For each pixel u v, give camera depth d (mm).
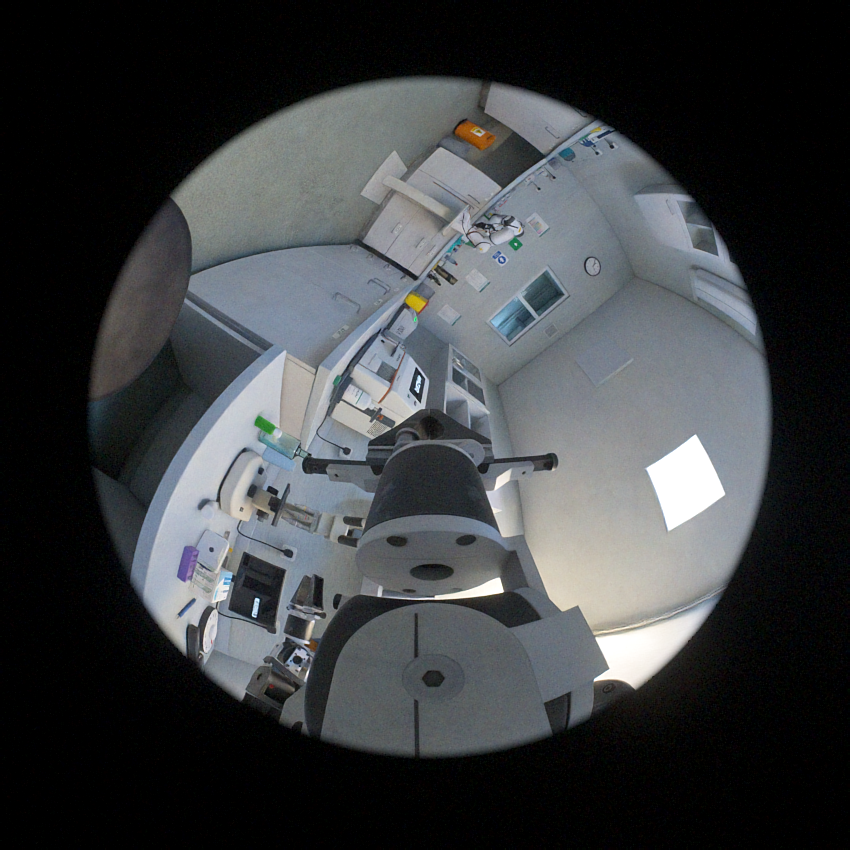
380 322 922
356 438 1143
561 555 1227
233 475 312
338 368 550
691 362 680
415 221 1258
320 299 625
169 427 379
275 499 442
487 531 51
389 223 1274
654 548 576
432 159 723
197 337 321
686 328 711
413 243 1435
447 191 916
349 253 1126
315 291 630
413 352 2129
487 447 122
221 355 383
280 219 487
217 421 222
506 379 3261
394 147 472
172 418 404
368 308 811
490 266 1971
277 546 563
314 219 712
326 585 592
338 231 1060
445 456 84
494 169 949
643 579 507
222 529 309
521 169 863
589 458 1496
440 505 56
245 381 292
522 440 2376
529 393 2652
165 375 337
